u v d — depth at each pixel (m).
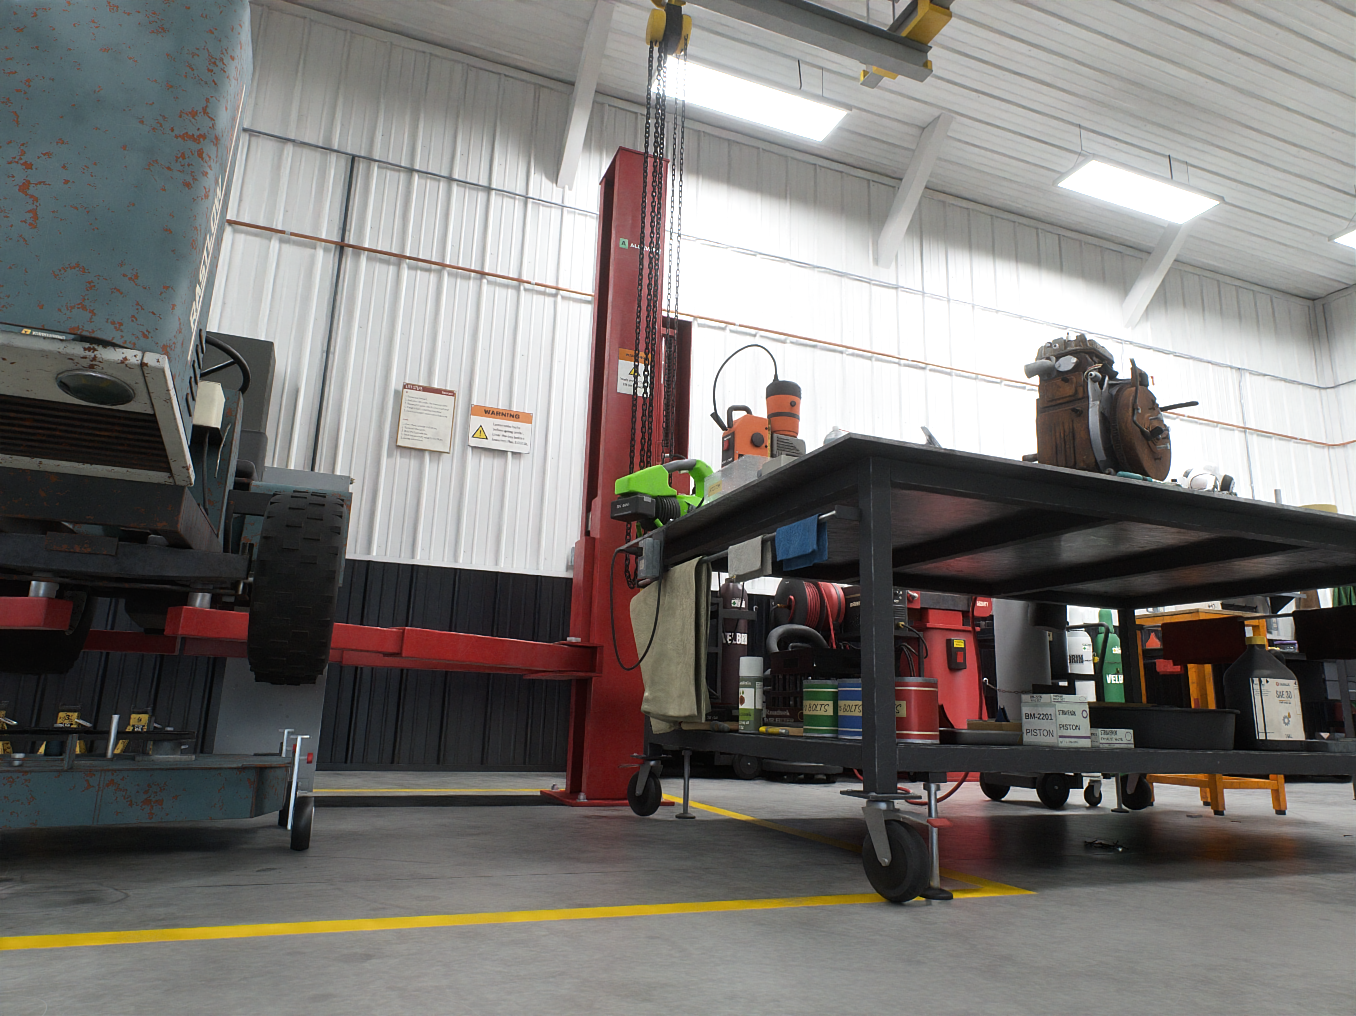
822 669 2.894
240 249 4.815
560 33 5.367
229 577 1.850
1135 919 1.616
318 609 1.762
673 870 1.964
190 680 4.317
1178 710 2.097
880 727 1.767
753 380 5.876
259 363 4.431
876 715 1.769
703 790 4.024
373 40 5.350
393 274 5.106
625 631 3.474
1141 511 2.161
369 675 4.627
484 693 4.827
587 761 3.325
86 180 1.344
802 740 2.018
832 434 2.304
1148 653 6.412
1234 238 7.370
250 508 2.189
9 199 1.291
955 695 5.313
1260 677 2.262
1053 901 1.757
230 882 1.683
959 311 6.684
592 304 5.531
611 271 3.811
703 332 5.806
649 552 2.711
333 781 3.873
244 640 2.270
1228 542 2.655
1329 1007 1.134
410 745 4.633
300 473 3.595
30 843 2.043
